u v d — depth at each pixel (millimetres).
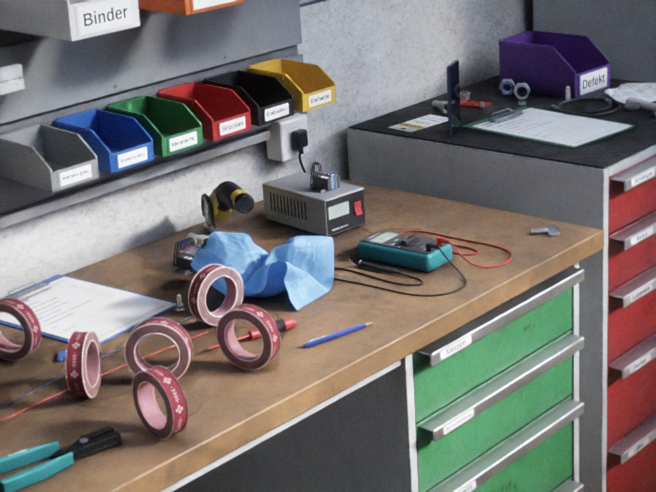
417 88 3412
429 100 3375
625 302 2831
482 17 3567
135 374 2153
